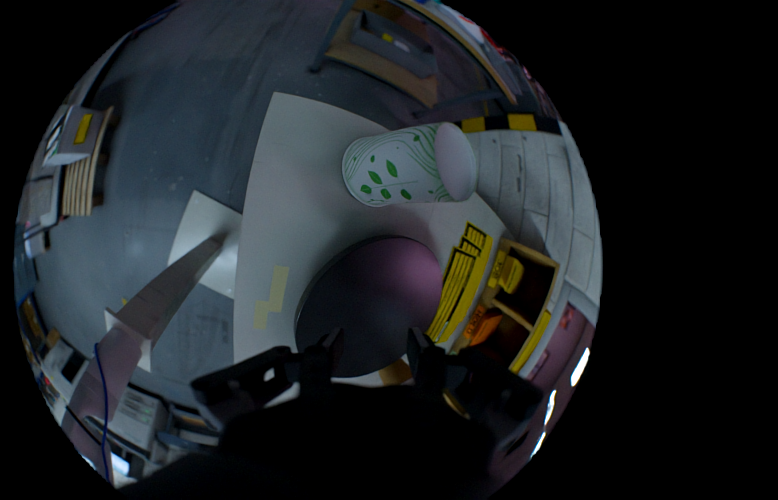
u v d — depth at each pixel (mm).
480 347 319
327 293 165
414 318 205
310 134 151
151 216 845
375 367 227
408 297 188
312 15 401
